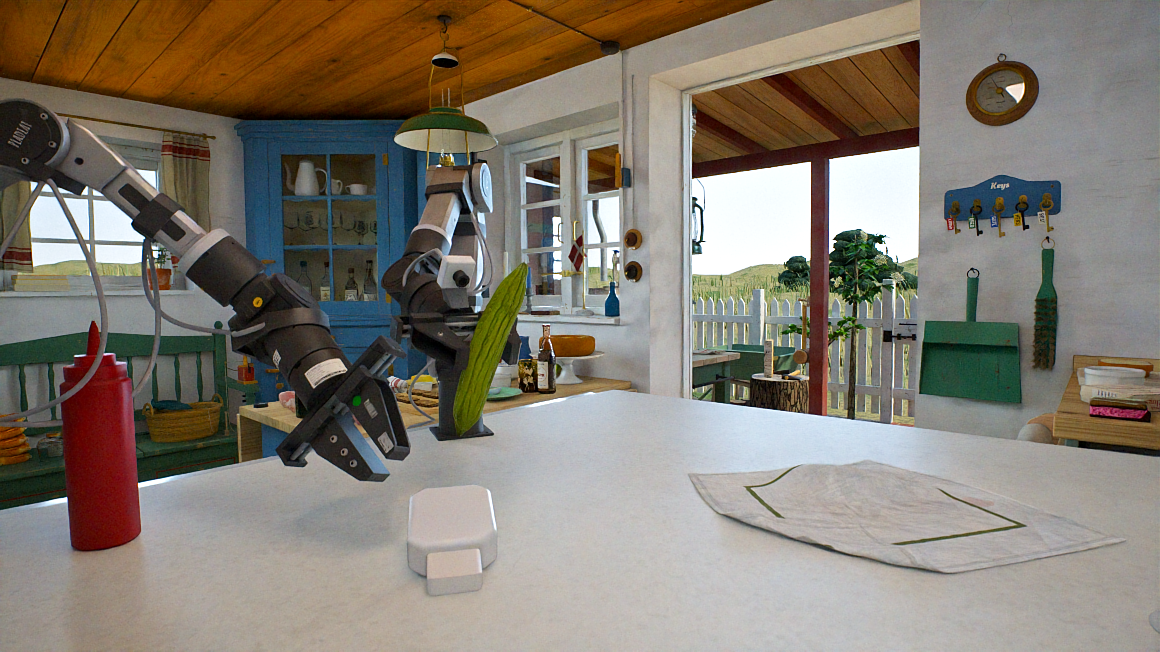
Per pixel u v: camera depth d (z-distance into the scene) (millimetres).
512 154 2957
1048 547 524
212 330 595
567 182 2697
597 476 756
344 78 2506
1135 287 1326
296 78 2490
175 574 492
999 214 1466
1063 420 916
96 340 546
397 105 2884
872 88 3019
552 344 2146
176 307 2877
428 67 2398
